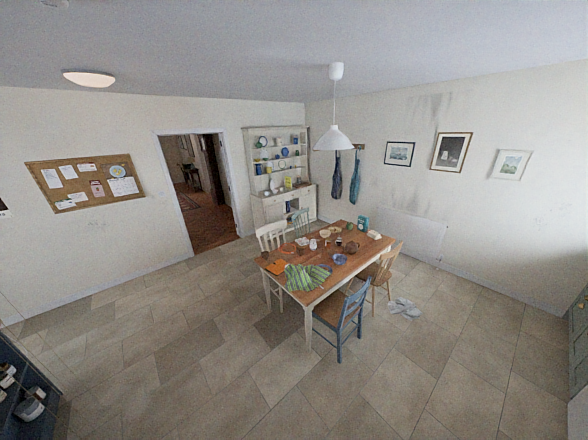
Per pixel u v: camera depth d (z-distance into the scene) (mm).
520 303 2502
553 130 1967
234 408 1657
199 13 836
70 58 1288
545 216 2173
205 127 3173
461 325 2259
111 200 2713
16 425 1464
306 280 1848
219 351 2084
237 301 2676
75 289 2767
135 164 2767
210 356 2041
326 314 1911
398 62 1620
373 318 2375
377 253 2256
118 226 2855
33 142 2174
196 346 2140
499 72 2110
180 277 3152
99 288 2921
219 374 1890
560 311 2297
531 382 1757
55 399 1712
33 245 2400
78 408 1696
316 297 1704
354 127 3519
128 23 895
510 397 1666
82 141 2395
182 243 3489
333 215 4553
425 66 1770
